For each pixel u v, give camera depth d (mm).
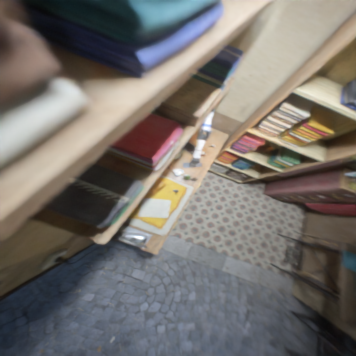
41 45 127
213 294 1530
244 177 1826
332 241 1359
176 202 1016
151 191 933
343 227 1647
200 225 1789
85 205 334
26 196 81
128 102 121
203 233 1758
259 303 1582
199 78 658
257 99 960
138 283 1439
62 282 1330
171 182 1068
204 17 168
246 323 1488
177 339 1334
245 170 1673
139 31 109
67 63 124
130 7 88
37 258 525
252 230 1900
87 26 113
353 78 674
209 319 1439
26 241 415
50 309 1248
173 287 1484
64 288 1317
